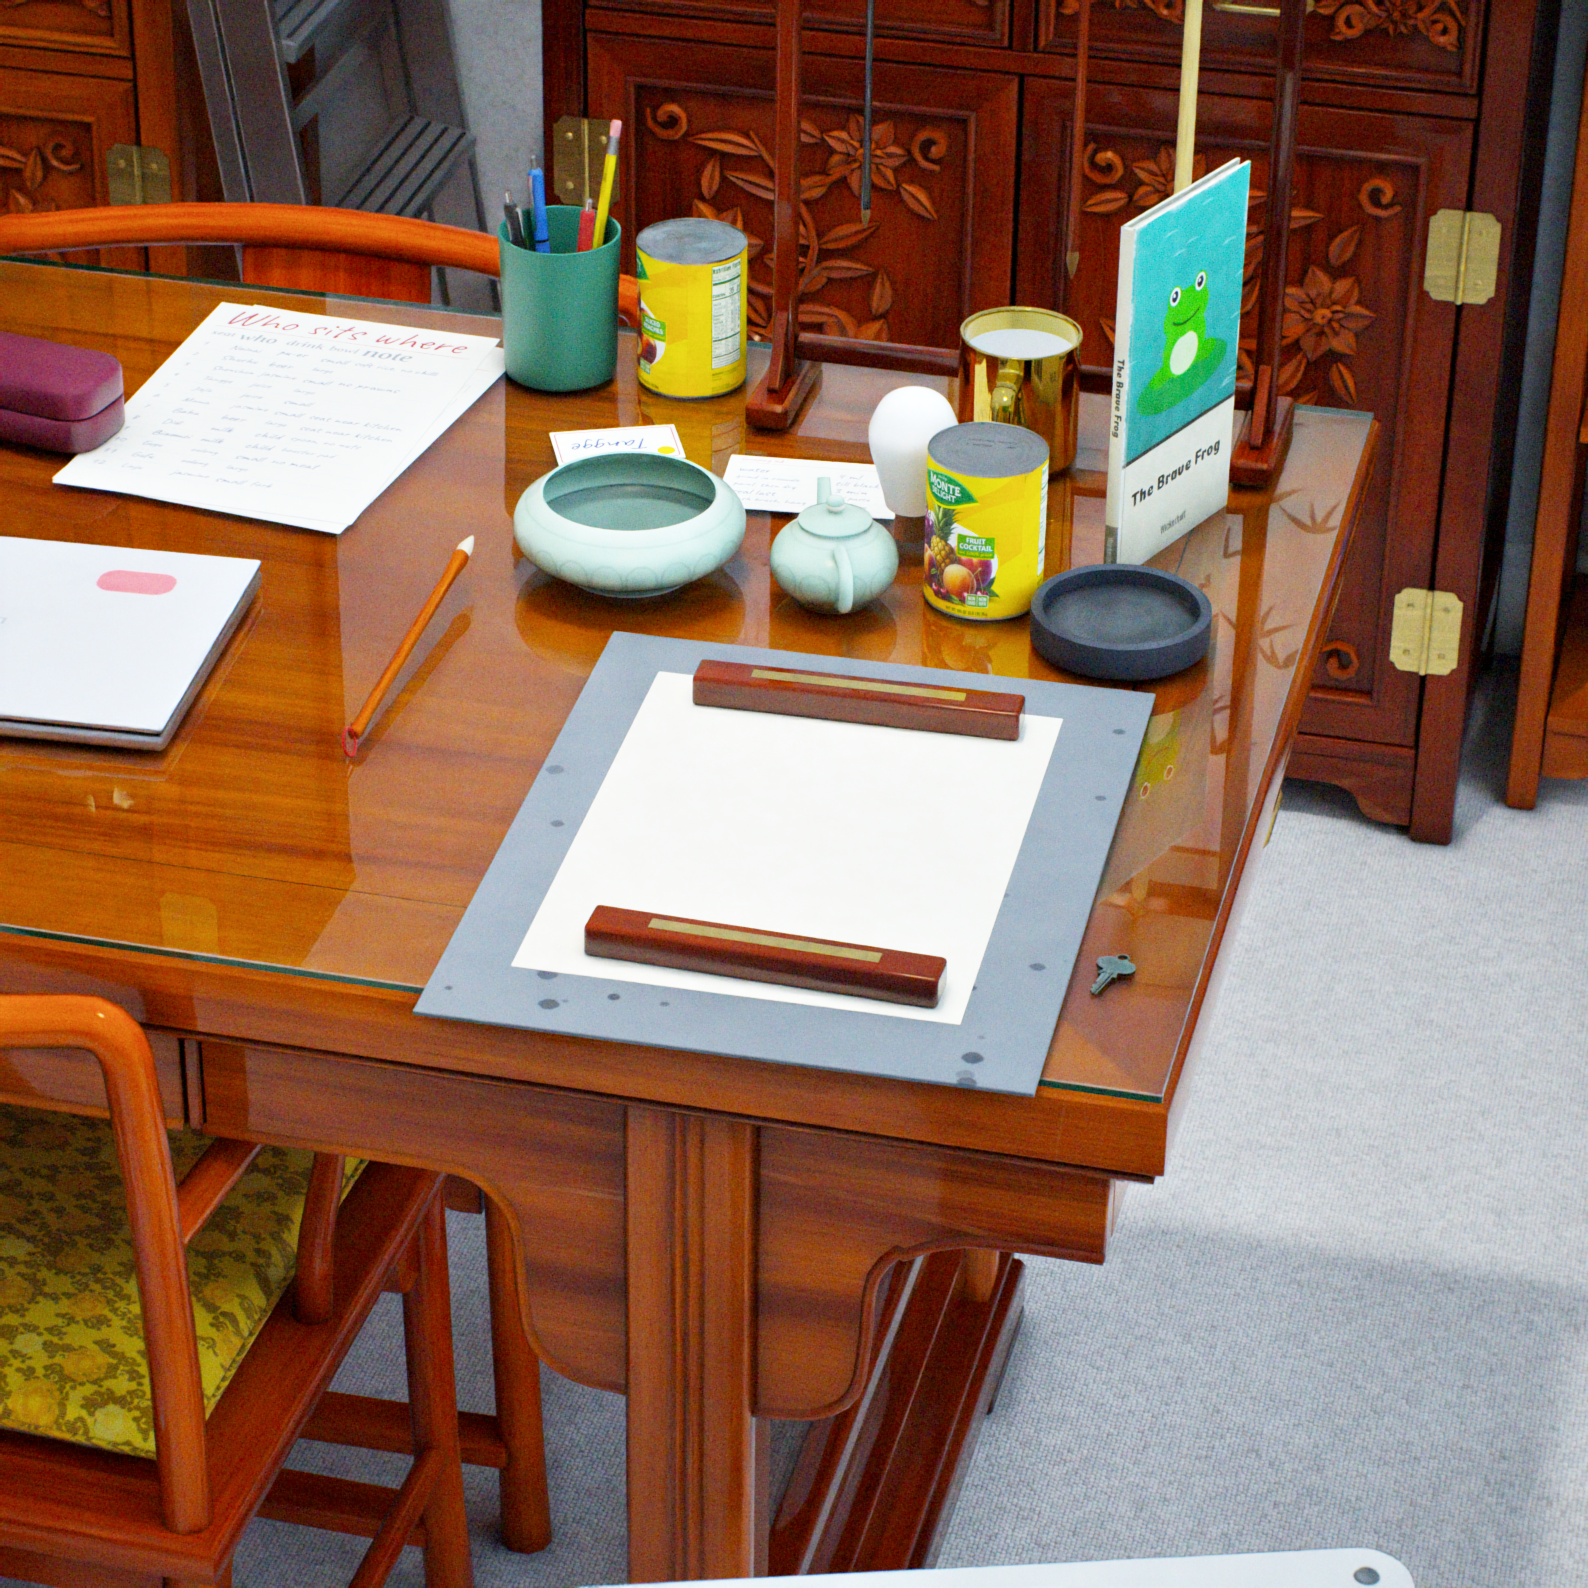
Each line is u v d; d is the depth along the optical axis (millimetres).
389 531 2924
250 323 3180
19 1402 2723
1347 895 4106
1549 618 4129
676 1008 2427
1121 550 2851
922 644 2799
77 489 2971
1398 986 3976
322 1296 2824
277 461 2993
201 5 3950
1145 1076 2391
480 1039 2451
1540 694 4170
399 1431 3278
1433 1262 3626
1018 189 4360
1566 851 4176
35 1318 2776
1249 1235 3655
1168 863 2577
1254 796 2643
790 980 2441
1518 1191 3711
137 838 2591
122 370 3129
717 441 3042
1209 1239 3650
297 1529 3329
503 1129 2530
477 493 2972
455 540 2914
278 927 2509
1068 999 2454
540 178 3081
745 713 2703
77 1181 2900
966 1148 2418
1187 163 2897
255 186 4026
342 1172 2784
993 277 4001
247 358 3130
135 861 2568
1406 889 4115
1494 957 4018
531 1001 2431
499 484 2983
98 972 2493
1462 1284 3601
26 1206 2877
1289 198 2919
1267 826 2685
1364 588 4075
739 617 2827
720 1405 2573
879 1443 3217
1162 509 2880
